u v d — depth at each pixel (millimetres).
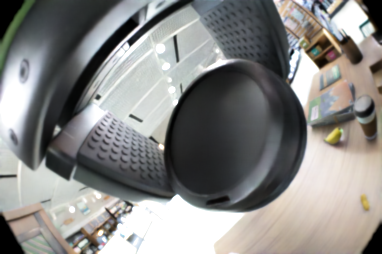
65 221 2034
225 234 348
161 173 51
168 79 2972
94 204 4321
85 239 2101
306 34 1149
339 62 258
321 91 367
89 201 4189
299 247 108
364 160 76
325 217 109
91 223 2951
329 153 206
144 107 4788
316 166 233
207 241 1197
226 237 330
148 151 57
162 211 3533
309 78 1671
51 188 1839
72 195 3194
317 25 828
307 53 1272
